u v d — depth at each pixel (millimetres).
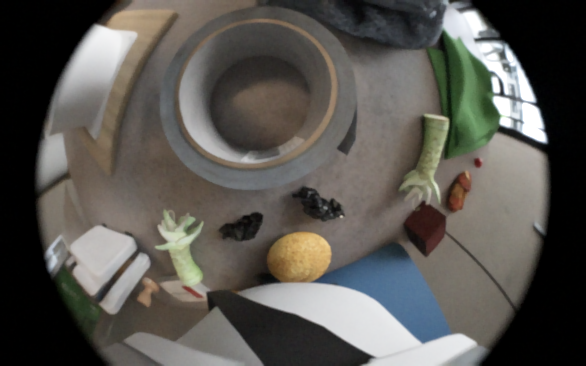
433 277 144
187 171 110
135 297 230
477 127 102
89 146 53
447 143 133
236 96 93
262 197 130
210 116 94
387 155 131
